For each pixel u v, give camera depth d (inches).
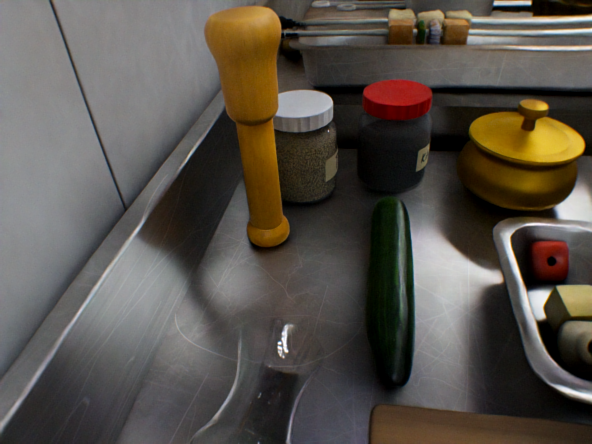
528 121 16.11
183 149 14.99
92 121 11.31
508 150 15.75
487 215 17.28
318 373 12.18
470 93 22.08
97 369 10.03
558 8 27.27
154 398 11.87
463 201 18.13
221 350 13.00
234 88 12.54
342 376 12.05
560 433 9.58
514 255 13.25
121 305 10.95
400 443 9.72
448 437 9.74
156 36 14.20
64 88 10.03
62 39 9.81
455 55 20.90
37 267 9.52
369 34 22.25
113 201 12.36
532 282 14.25
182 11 15.98
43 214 9.63
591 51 19.64
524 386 11.39
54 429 8.57
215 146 16.98
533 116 15.63
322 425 10.99
